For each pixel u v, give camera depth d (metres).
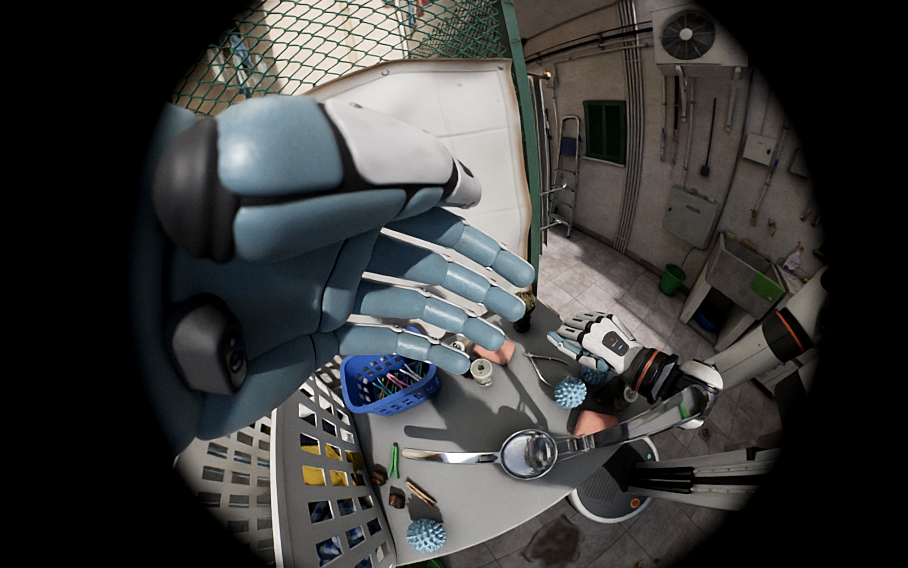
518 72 0.304
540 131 0.533
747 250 0.554
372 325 0.084
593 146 1.752
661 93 0.690
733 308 0.741
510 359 0.445
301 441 0.246
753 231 0.481
